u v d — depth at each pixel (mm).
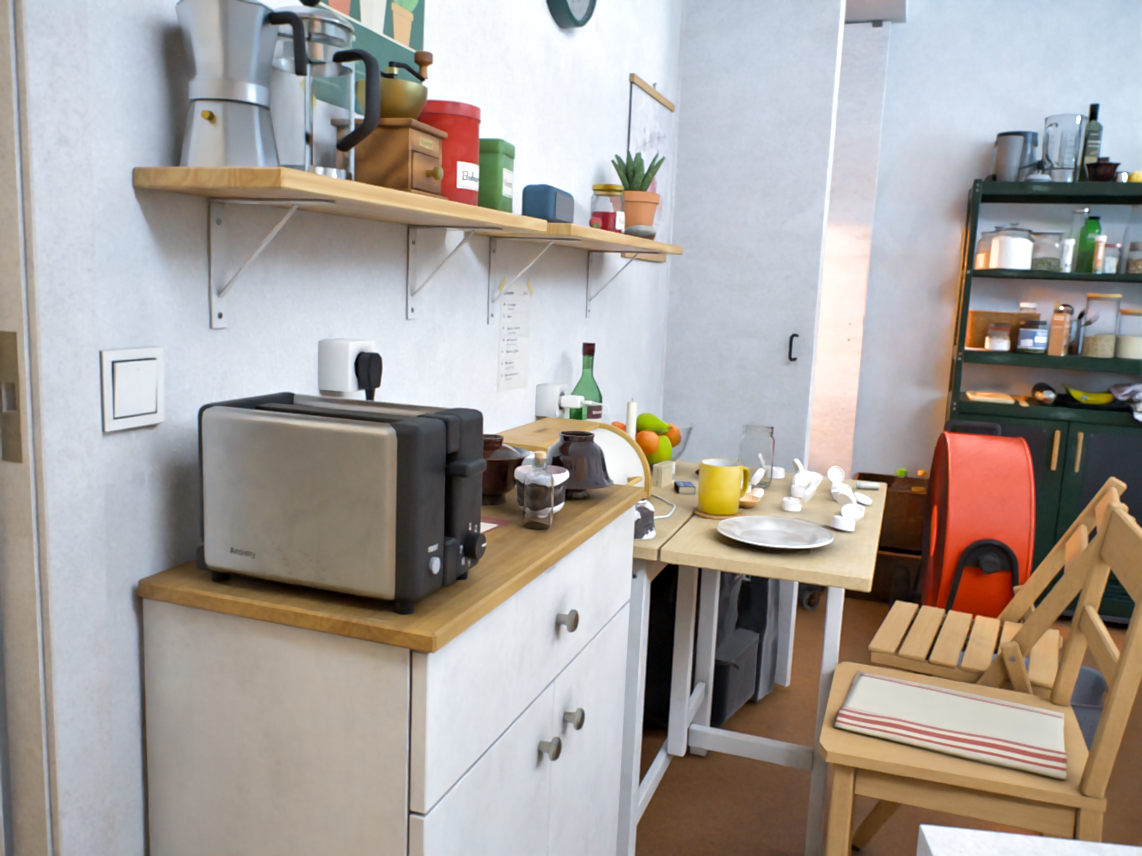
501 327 1823
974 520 2745
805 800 2214
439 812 942
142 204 961
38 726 906
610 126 2331
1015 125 3652
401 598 908
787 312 2690
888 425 3955
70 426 888
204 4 914
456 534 981
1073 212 3465
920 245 3823
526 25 1807
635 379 2753
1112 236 3590
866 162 3784
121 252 942
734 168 2781
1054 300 3685
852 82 3763
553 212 1630
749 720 2611
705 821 2109
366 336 1378
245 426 937
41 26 821
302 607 925
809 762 1939
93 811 957
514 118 1794
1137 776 2393
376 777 924
